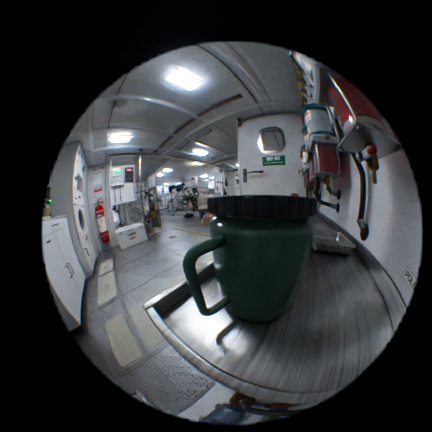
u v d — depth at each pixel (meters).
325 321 0.088
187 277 0.075
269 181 1.282
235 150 2.393
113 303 0.471
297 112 0.731
